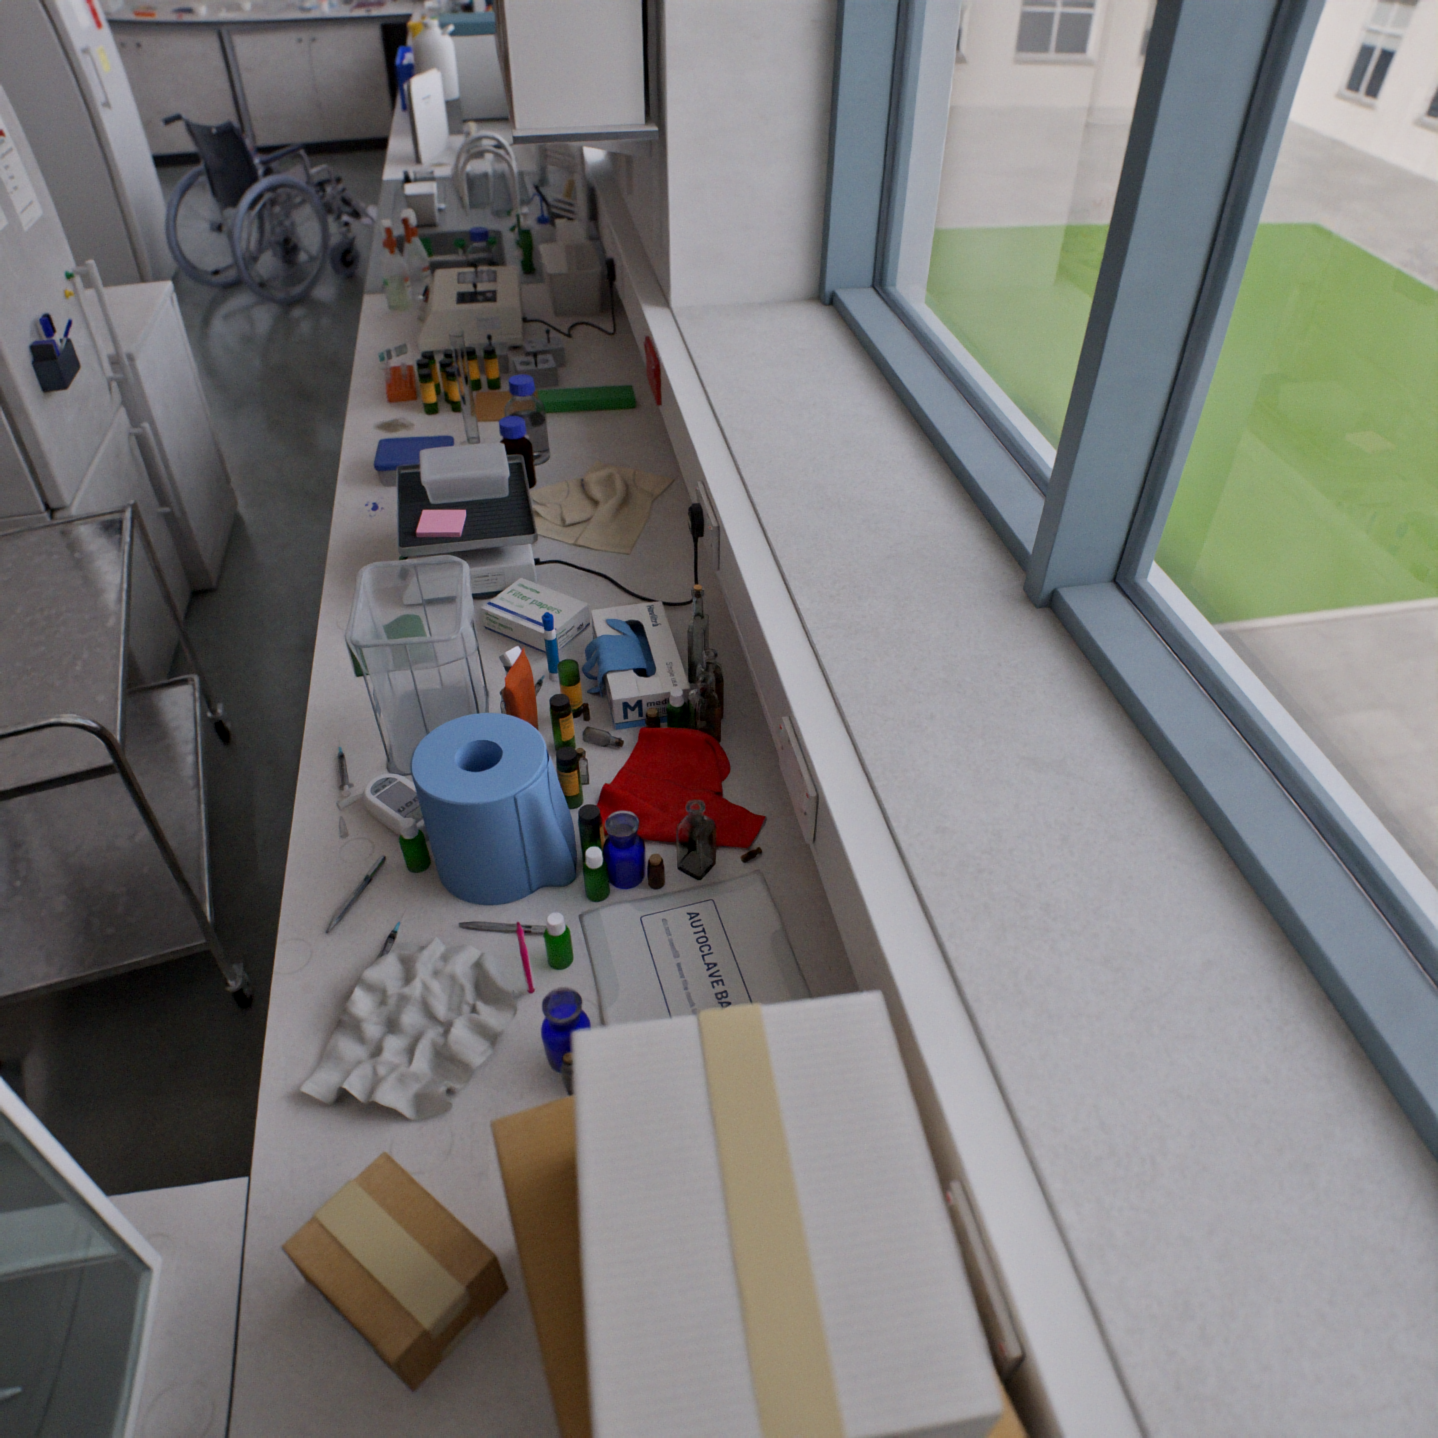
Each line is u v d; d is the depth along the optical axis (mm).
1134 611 1447
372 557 2036
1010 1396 861
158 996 2340
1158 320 1240
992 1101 954
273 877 2599
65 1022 2280
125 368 2842
